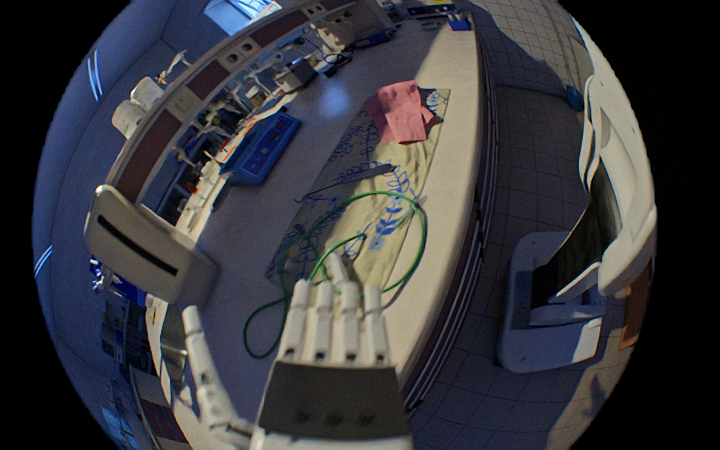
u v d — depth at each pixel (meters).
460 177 0.333
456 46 0.553
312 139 0.644
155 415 0.881
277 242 0.496
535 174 1.031
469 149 0.345
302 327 0.162
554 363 0.356
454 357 0.901
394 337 0.277
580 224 0.228
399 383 0.107
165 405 1.219
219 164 1.017
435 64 0.541
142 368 2.414
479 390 0.727
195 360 0.112
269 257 0.488
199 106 0.477
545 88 1.068
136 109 0.407
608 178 0.104
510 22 0.674
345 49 1.090
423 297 0.283
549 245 0.569
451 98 0.429
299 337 0.152
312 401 0.093
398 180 0.397
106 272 0.308
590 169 0.156
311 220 0.467
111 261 0.246
